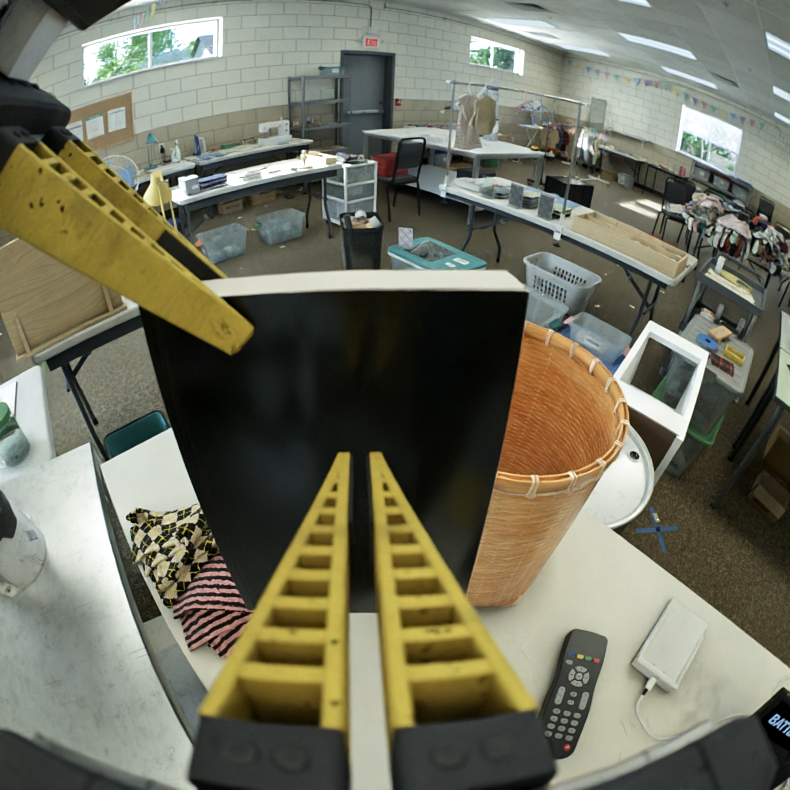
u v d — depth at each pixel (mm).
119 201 131
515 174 6954
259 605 71
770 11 825
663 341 1530
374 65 5419
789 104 2758
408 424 175
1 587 459
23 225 82
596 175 8295
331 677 56
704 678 427
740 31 1589
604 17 3307
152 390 2253
